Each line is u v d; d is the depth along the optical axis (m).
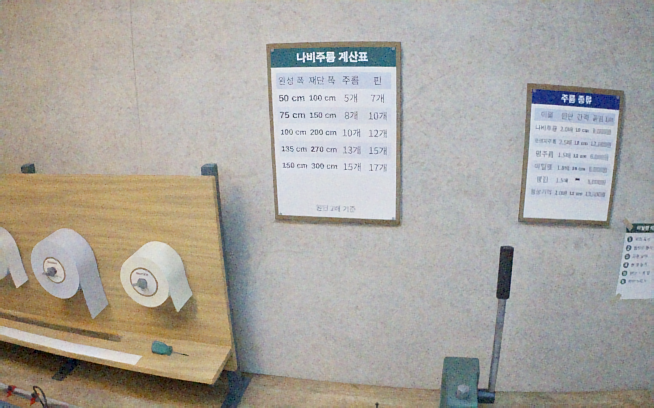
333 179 1.273
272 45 1.190
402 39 1.146
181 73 1.266
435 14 1.113
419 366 1.426
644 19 1.014
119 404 1.368
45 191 1.298
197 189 1.208
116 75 1.299
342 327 1.426
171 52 1.252
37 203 1.317
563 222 1.202
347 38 1.168
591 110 1.101
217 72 1.249
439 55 1.143
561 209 1.192
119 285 1.350
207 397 1.417
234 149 1.309
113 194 1.257
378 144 1.224
